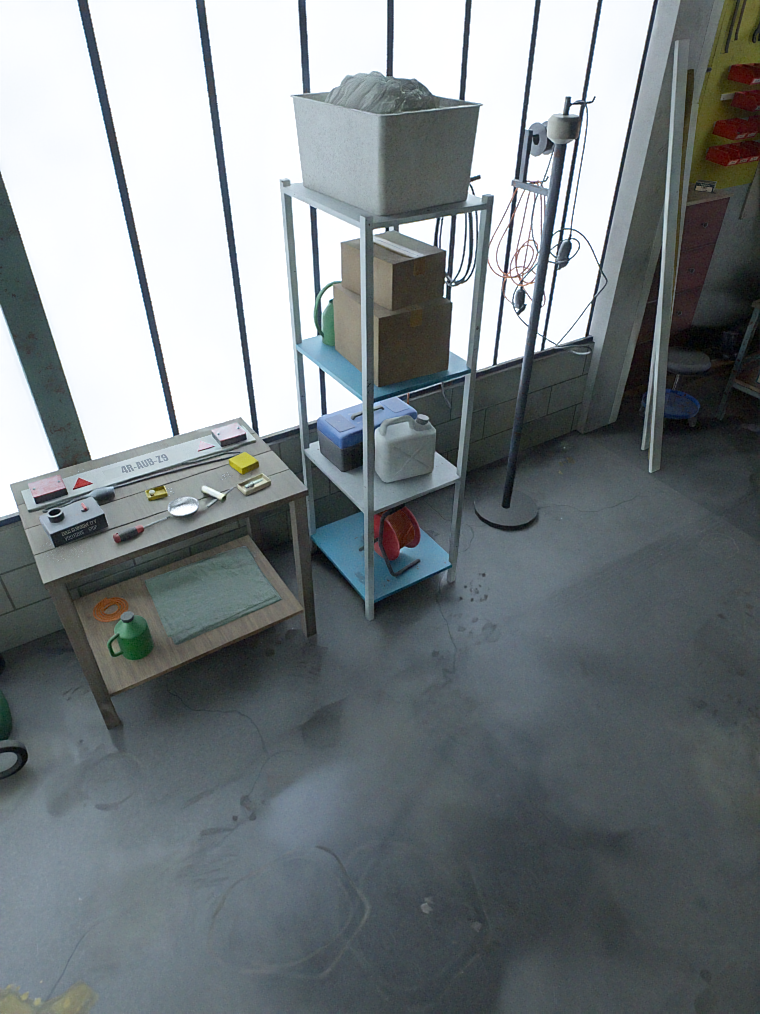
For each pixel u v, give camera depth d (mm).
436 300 2359
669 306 3531
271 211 2527
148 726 2582
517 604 3096
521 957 1974
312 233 2655
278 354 2872
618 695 2702
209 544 3164
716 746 2523
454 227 3007
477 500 3667
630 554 3369
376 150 1906
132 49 2033
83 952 1980
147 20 2015
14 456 2491
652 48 3074
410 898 2100
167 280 2454
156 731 2565
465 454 2758
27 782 2400
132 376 2574
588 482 3854
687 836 2256
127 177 2207
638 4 2920
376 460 2787
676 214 3335
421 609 3069
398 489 2751
